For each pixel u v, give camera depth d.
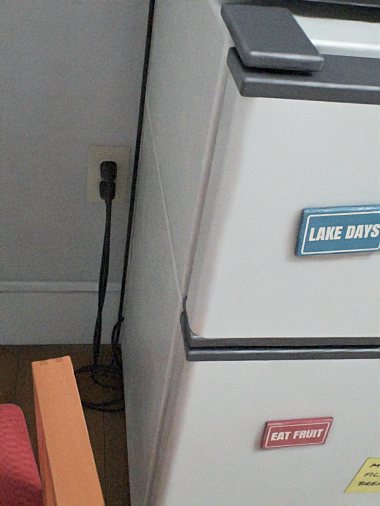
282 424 0.629
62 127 1.000
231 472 0.687
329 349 0.572
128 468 1.102
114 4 0.887
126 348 1.149
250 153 0.422
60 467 0.382
